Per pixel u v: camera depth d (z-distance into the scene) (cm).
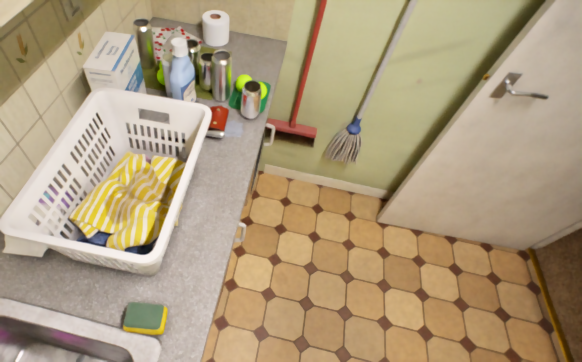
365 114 166.6
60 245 63.2
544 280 186.7
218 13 137.2
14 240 81.6
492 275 186.7
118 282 81.1
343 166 199.2
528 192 158.9
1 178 86.8
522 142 137.6
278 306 170.2
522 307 177.4
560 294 182.9
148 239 79.0
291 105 172.6
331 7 130.9
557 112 124.9
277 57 138.2
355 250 190.7
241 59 136.0
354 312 170.6
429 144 172.2
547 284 185.7
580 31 103.8
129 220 80.9
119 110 92.5
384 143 178.3
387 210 190.4
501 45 128.7
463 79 141.8
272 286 176.0
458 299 177.7
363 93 157.5
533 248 197.6
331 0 129.0
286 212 202.7
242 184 100.1
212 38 137.5
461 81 142.6
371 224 201.2
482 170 153.3
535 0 116.2
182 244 87.8
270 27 142.6
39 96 93.5
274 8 136.0
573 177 147.3
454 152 148.0
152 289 80.6
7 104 83.6
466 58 134.9
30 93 90.1
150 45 121.5
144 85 115.5
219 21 133.8
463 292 180.1
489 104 126.9
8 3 41.6
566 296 182.5
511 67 114.9
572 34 104.7
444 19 125.7
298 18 137.1
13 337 84.4
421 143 172.8
